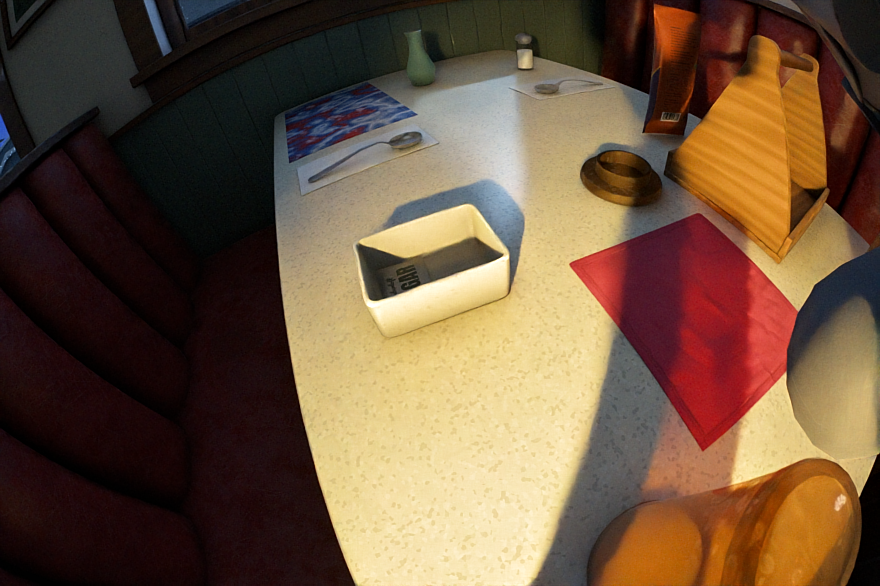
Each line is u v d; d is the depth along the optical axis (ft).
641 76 3.006
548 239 0.974
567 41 3.180
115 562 0.636
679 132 1.320
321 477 0.623
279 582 1.121
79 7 0.884
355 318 0.891
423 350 0.797
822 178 0.805
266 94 2.478
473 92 1.955
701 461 0.503
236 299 2.456
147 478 1.201
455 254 0.966
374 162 1.452
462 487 0.580
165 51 1.791
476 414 0.675
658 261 0.850
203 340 2.224
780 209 0.682
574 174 1.181
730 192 0.854
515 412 0.664
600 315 0.778
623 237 0.934
